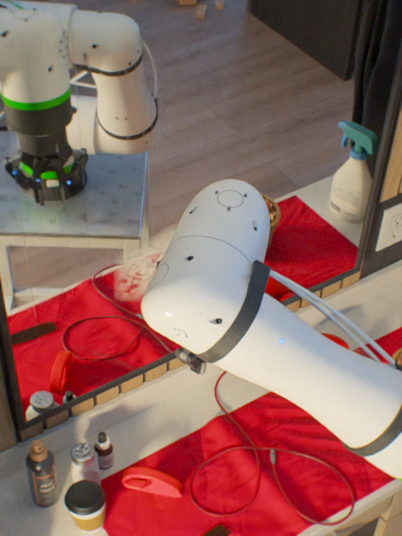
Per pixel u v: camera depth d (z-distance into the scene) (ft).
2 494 5.994
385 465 4.036
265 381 3.892
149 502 5.977
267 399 6.522
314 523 5.888
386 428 3.923
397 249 6.999
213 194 4.056
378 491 6.073
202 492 6.033
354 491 6.066
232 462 6.177
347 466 6.186
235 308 3.765
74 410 6.065
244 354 3.801
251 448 6.201
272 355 3.815
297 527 5.869
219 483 6.079
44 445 6.072
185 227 3.975
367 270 6.961
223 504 5.981
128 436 6.301
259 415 6.433
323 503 6.004
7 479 6.066
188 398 6.515
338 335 6.915
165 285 3.752
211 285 3.753
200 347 3.815
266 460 6.196
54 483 5.797
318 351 3.891
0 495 5.989
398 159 6.203
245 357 3.808
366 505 6.039
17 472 6.101
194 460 6.187
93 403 6.131
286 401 6.515
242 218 3.984
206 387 6.580
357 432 3.958
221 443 6.265
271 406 6.484
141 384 6.284
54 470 5.722
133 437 6.297
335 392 3.902
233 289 3.791
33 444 5.546
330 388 3.897
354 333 6.932
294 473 6.141
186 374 6.438
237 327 3.758
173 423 6.377
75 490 5.629
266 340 3.797
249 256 3.937
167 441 6.283
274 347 3.810
